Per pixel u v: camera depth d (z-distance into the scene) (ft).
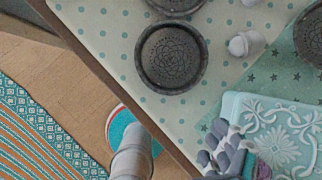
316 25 0.951
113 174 1.735
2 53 3.559
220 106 0.969
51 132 3.718
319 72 0.999
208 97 0.963
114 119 3.332
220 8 0.931
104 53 0.903
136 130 2.875
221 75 0.959
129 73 0.920
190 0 0.900
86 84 3.726
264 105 0.743
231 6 0.935
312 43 0.951
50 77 3.658
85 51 0.970
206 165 0.419
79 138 3.801
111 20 0.893
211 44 0.942
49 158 3.759
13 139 3.673
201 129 0.971
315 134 0.749
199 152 0.442
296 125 0.747
